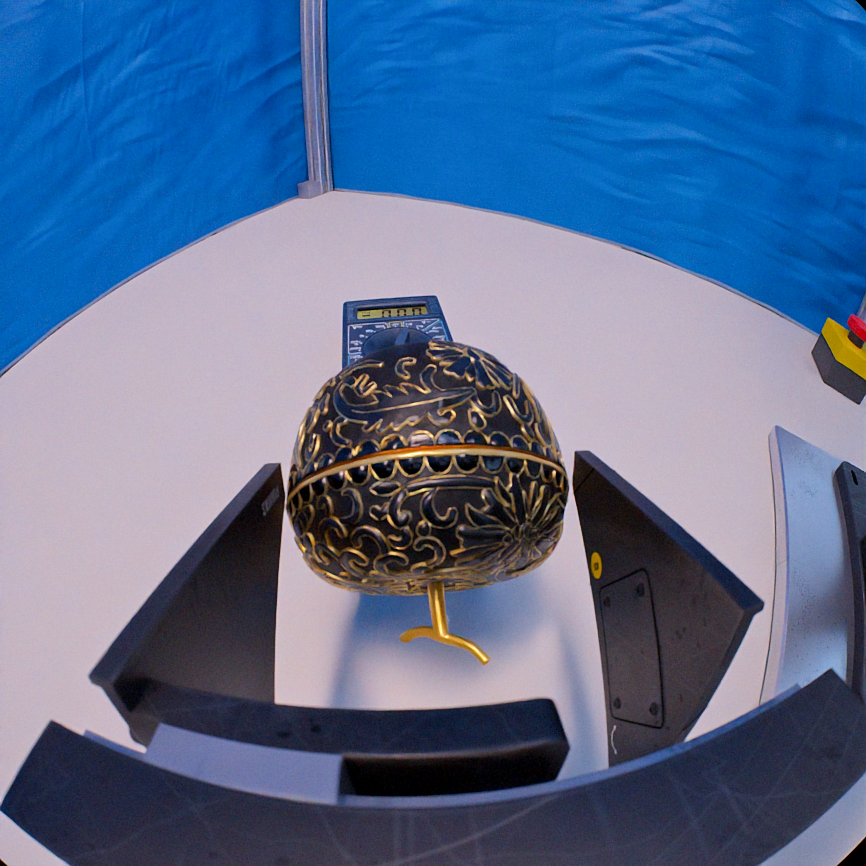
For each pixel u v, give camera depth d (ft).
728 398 0.884
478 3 1.085
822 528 0.543
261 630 0.268
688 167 1.192
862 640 0.333
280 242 1.521
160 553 0.584
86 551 0.564
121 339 1.052
